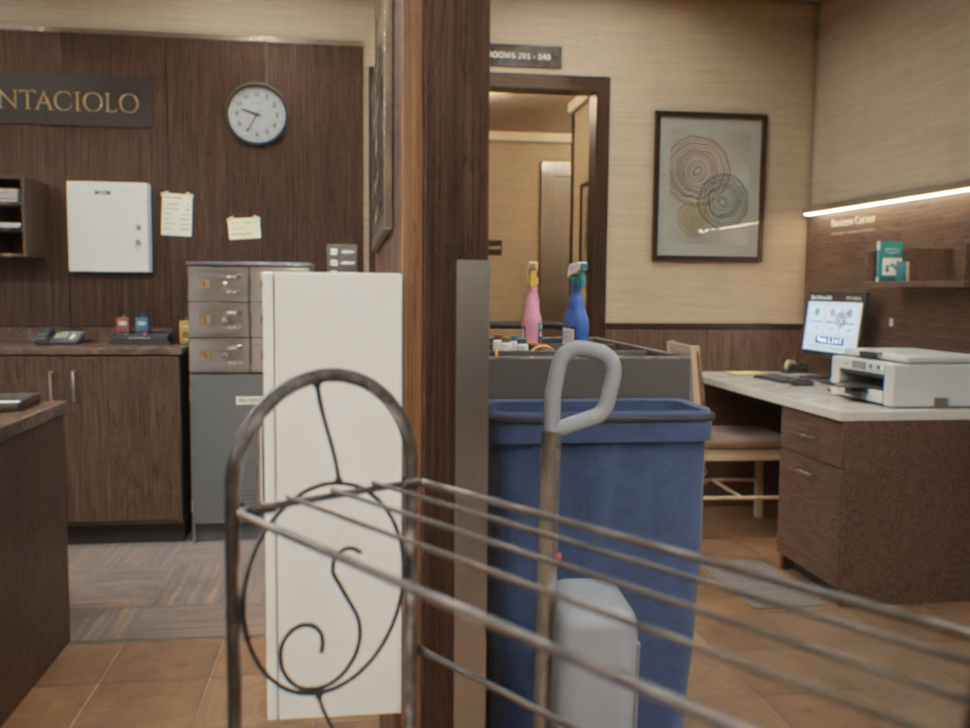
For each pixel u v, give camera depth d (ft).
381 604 4.231
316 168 14.549
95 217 13.870
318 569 4.174
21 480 8.301
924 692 8.674
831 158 15.159
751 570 2.388
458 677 4.274
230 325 13.188
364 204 14.771
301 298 4.057
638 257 15.505
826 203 15.323
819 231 15.454
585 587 5.141
